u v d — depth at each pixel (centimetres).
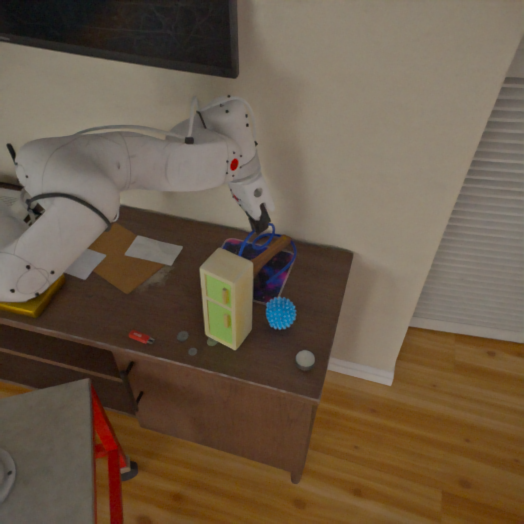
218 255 92.7
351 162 105.5
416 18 83.2
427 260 118.6
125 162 69.4
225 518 133.5
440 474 140.8
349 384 159.5
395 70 89.8
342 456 144.0
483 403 155.0
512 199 130.6
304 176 111.6
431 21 82.9
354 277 129.8
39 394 103.7
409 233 114.4
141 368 110.5
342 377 161.2
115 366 125.3
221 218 128.8
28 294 61.4
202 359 101.9
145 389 117.7
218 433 123.4
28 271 59.2
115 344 104.8
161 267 119.2
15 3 95.3
